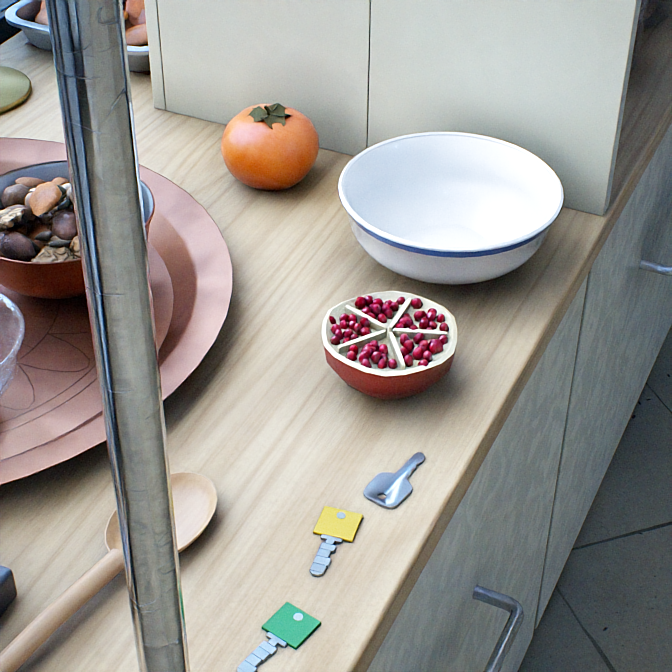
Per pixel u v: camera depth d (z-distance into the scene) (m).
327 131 1.047
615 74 0.911
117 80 0.331
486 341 0.861
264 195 1.003
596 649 1.320
